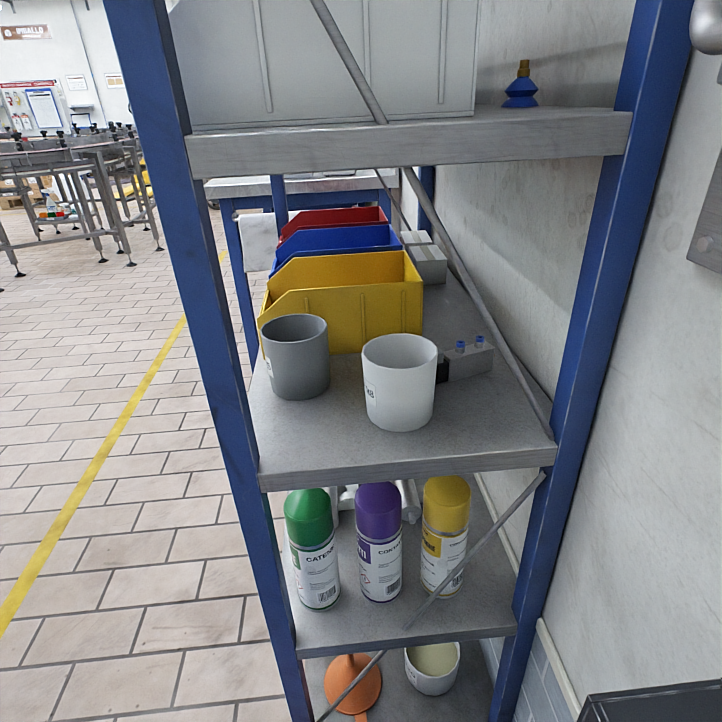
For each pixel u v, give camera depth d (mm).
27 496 1561
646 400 388
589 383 442
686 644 364
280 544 1348
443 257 891
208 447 1742
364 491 618
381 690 908
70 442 1804
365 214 1072
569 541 547
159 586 1247
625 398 417
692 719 223
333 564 649
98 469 1662
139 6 272
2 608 1211
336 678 893
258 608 1181
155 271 3623
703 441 330
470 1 333
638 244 375
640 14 311
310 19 330
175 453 1720
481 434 506
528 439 495
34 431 1877
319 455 488
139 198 4674
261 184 1477
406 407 494
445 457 478
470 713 868
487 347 603
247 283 1678
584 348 422
